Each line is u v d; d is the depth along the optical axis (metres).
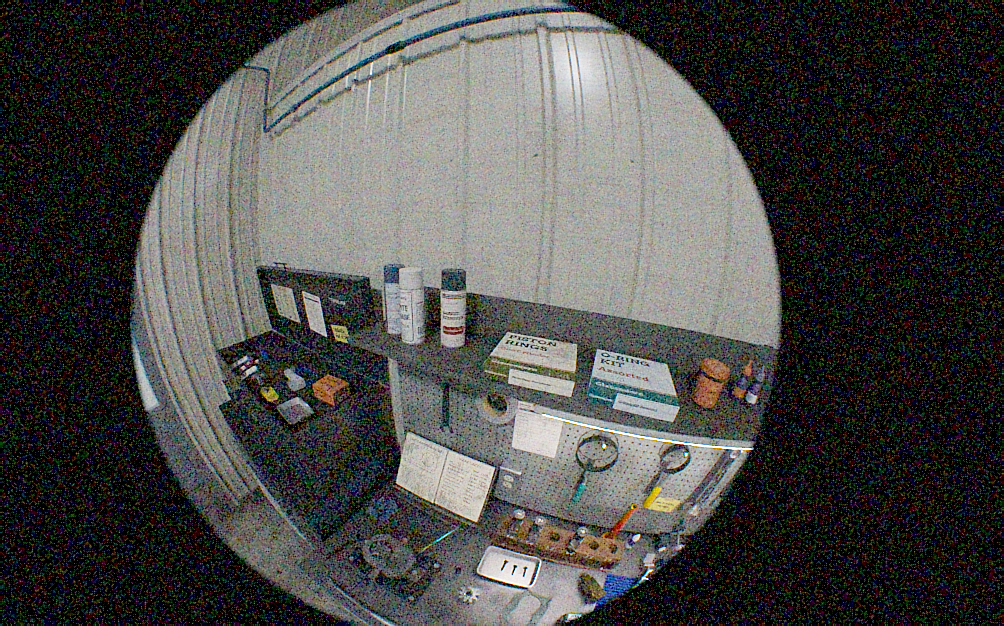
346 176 0.905
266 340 1.455
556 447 0.736
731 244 0.390
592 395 0.448
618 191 0.525
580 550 0.584
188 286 1.046
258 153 1.258
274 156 1.159
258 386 1.039
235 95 0.909
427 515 0.867
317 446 0.773
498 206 0.689
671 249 0.495
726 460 0.413
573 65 0.455
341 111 0.853
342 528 0.756
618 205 0.535
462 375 0.564
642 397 0.399
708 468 0.479
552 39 0.446
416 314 0.675
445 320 0.667
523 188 0.639
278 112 1.064
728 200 0.371
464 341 0.703
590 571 0.558
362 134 0.834
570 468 0.732
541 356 0.569
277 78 1.113
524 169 0.623
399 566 0.584
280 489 0.780
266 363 1.251
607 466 0.623
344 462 0.895
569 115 0.521
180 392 1.011
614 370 0.498
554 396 0.481
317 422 0.771
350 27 1.359
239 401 1.076
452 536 0.777
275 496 0.978
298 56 1.145
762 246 0.341
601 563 0.571
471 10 0.494
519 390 0.506
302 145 1.028
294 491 0.791
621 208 0.535
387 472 1.144
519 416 0.773
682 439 0.365
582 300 0.648
